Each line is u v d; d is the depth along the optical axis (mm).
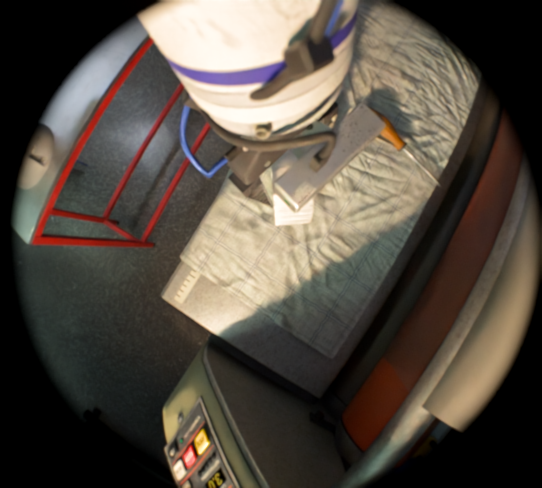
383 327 401
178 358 1270
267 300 380
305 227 385
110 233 1293
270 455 237
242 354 384
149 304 1280
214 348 393
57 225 1293
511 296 177
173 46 79
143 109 1320
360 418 294
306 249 384
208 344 394
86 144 1312
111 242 911
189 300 381
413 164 389
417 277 401
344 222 386
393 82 395
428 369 200
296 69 74
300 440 290
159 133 1315
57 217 1295
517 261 182
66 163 553
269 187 387
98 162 1308
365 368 390
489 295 187
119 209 1298
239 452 231
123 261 1288
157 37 78
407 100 394
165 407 374
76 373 1260
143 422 1253
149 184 1304
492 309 182
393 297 415
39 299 1275
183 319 1278
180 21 65
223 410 278
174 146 1312
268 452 240
